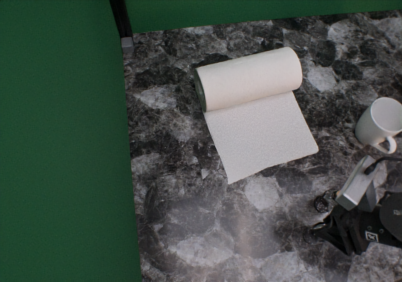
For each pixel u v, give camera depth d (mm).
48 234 241
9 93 210
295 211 693
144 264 645
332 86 813
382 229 465
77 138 351
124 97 760
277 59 719
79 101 378
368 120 680
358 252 514
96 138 437
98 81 497
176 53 835
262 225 681
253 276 642
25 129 228
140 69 814
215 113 772
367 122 685
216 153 737
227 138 750
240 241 667
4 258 177
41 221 232
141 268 642
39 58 270
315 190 712
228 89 700
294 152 742
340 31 880
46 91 278
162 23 836
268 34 867
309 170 729
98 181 416
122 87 748
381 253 664
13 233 191
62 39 340
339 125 773
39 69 267
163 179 711
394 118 710
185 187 706
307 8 865
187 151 737
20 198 206
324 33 875
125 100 770
